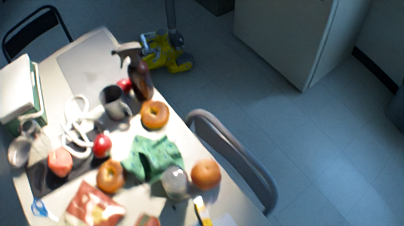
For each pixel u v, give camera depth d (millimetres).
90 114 931
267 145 1680
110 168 806
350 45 1870
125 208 740
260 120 1772
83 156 812
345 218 1404
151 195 782
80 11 2470
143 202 771
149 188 793
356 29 1724
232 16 2317
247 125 1755
